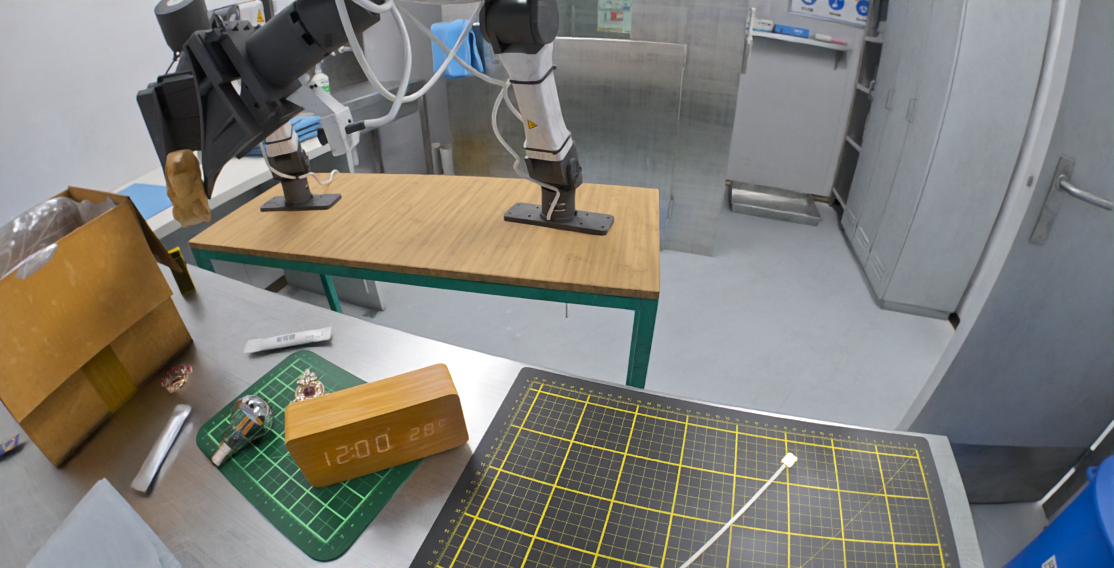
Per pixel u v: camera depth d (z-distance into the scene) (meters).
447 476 0.356
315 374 0.434
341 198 0.930
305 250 0.728
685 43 1.787
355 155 2.048
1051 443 0.786
